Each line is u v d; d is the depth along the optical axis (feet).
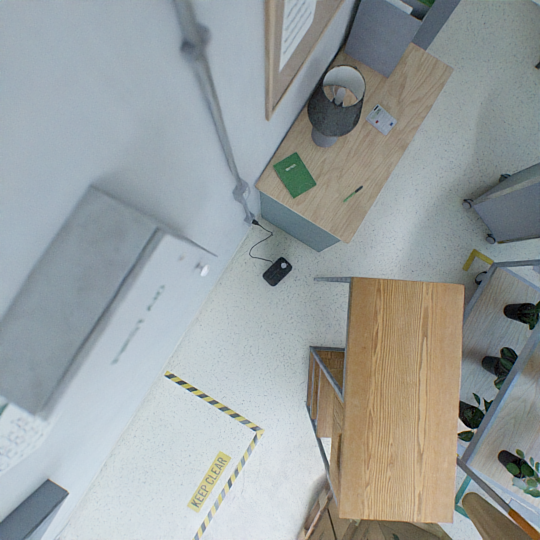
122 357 1.882
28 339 1.376
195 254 2.090
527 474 4.097
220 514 6.793
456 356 3.809
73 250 1.396
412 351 3.798
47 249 1.393
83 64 1.055
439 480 3.748
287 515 6.827
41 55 0.917
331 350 6.907
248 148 3.368
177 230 2.789
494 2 7.410
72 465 4.177
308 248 7.069
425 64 4.781
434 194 7.191
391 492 3.728
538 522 3.869
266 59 2.395
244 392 6.908
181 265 1.929
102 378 1.753
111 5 1.028
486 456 4.672
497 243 7.182
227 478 6.826
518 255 7.183
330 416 5.394
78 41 0.995
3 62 0.839
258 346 6.955
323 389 5.409
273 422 6.898
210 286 6.417
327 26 3.304
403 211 7.157
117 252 1.400
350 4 3.894
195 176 2.473
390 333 3.800
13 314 1.378
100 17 1.016
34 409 1.365
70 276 1.391
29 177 1.110
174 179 2.165
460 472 6.957
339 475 3.815
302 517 6.833
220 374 6.910
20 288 1.383
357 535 5.360
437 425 3.772
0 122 0.917
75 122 1.156
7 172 1.024
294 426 6.906
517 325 6.454
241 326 6.963
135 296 1.499
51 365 1.374
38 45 0.894
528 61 7.373
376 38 4.234
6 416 1.859
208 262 2.636
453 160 7.234
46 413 1.369
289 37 2.532
